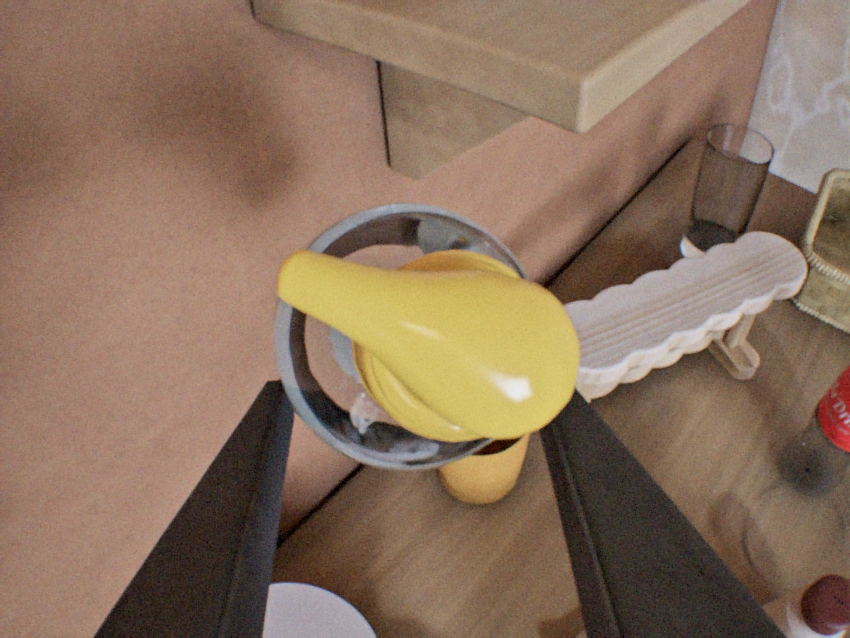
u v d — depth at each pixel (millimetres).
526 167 522
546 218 600
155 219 275
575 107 177
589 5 206
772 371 572
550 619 438
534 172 537
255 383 386
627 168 711
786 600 355
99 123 232
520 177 522
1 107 196
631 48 183
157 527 374
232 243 319
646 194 763
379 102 352
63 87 212
